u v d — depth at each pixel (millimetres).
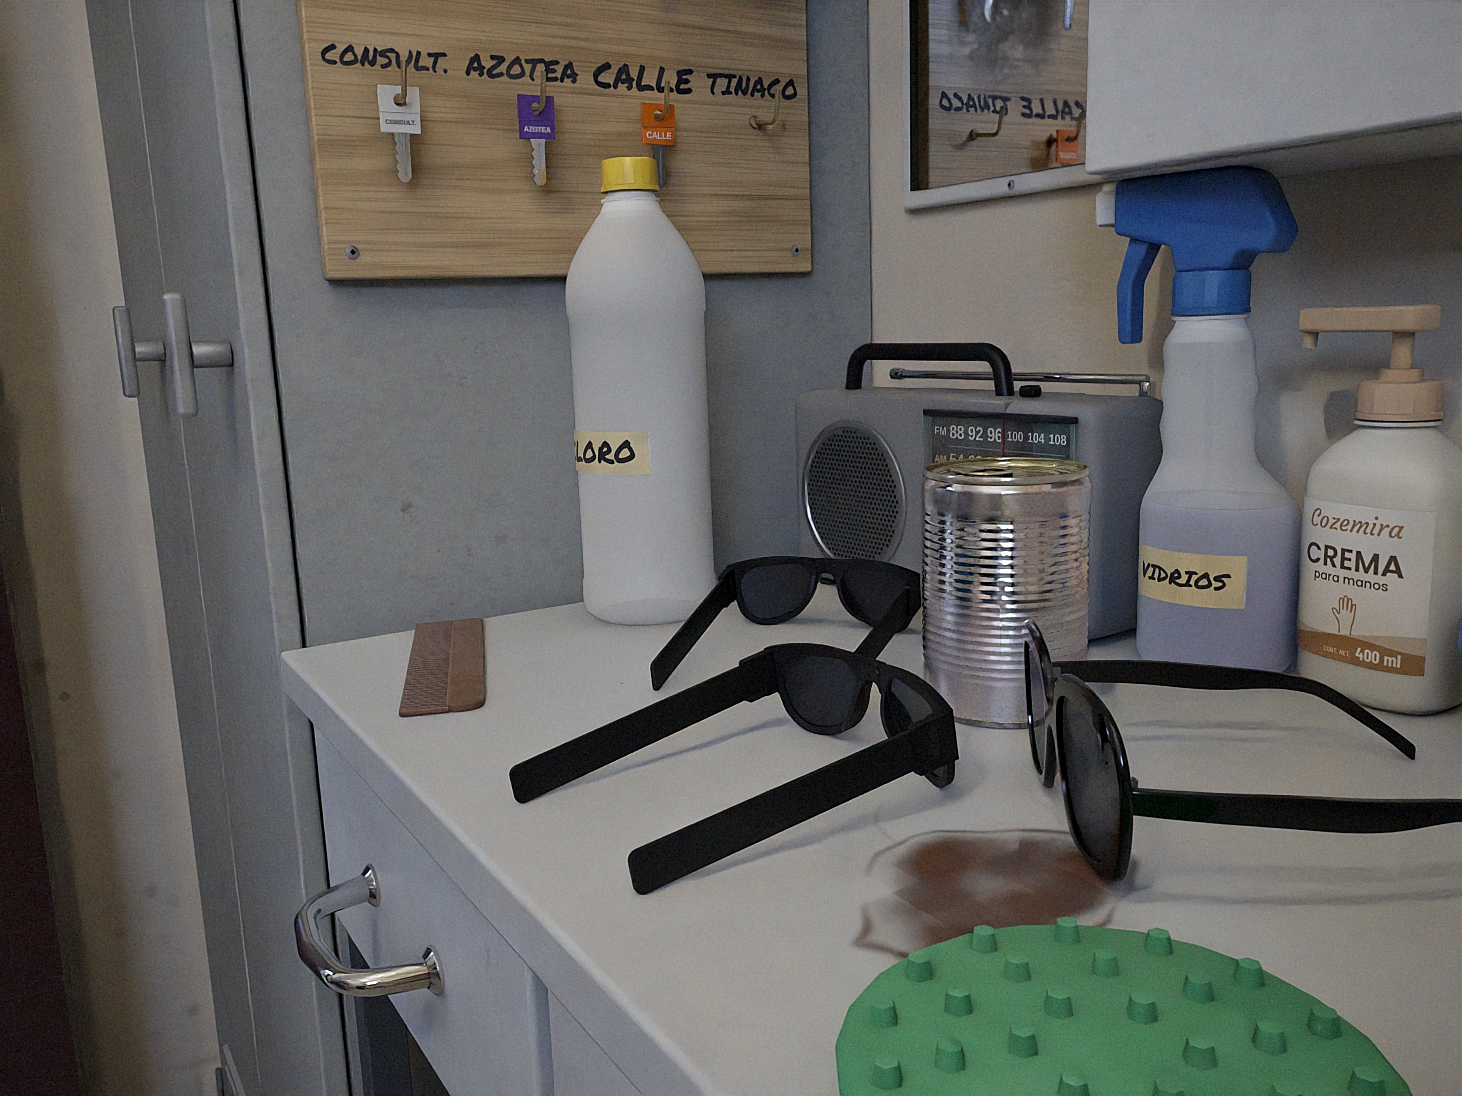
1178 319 578
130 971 1358
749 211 830
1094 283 732
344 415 721
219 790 1041
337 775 639
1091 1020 299
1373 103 459
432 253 721
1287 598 572
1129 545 646
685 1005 325
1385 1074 275
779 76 827
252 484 720
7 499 1231
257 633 773
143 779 1336
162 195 876
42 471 1244
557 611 772
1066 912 365
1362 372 598
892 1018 300
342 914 675
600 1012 343
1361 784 455
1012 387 703
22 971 1159
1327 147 498
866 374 919
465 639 696
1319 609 548
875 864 403
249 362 693
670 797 466
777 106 796
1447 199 554
